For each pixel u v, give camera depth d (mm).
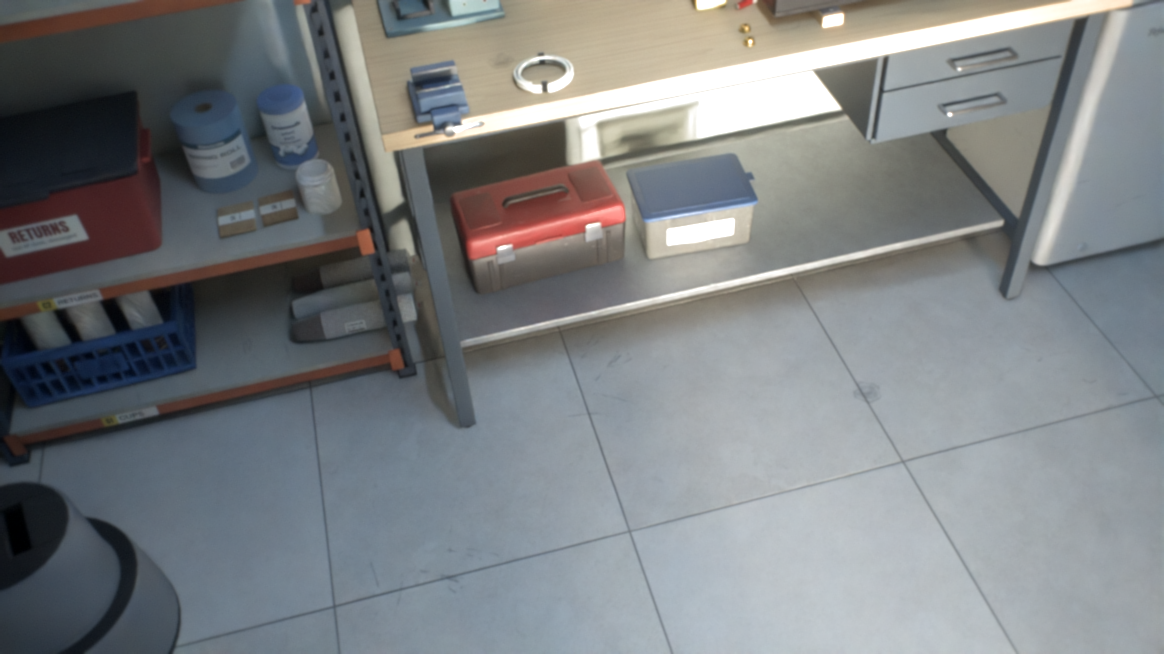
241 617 2344
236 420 2743
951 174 2946
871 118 2386
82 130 2388
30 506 2085
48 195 2240
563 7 2318
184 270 2418
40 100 2556
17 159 2323
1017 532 2388
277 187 2589
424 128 2034
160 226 2479
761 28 2214
